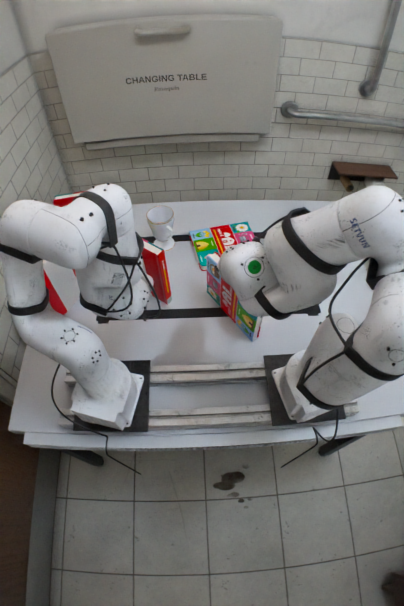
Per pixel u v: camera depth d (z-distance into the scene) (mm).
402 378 805
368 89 1168
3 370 966
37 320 528
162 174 1579
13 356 1032
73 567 1082
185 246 1077
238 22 922
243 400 785
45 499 1135
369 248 344
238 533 1176
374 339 326
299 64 1136
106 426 703
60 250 398
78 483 1282
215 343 875
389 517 1175
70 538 1148
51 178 1352
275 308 478
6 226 421
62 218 401
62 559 1097
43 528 1074
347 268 1024
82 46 952
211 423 715
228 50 1006
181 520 1208
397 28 981
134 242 533
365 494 1240
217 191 1685
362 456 1336
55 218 401
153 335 889
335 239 361
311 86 1214
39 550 1009
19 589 827
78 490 1265
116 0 913
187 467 1335
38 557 991
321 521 1189
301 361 652
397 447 1348
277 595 1030
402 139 1404
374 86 1136
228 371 794
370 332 330
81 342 510
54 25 956
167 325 907
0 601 719
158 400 786
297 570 1083
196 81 1102
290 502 1241
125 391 674
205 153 1492
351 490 1255
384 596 992
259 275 487
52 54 959
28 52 1023
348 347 355
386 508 1198
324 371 421
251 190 1686
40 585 955
